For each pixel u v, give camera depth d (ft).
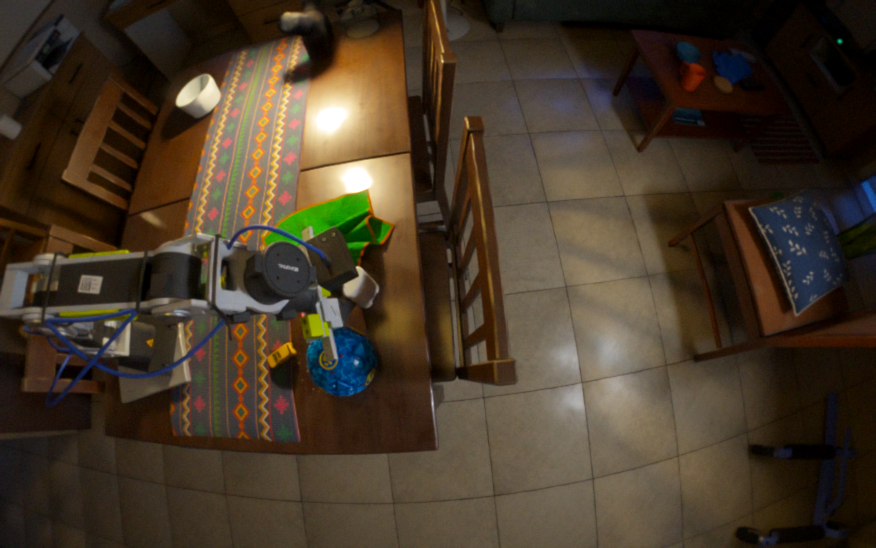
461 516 3.716
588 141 5.093
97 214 4.539
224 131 2.530
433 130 3.089
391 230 2.138
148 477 3.954
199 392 1.914
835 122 4.257
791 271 2.617
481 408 4.099
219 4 6.103
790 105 5.250
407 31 6.144
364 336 1.780
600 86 5.440
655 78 4.037
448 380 2.814
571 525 3.576
